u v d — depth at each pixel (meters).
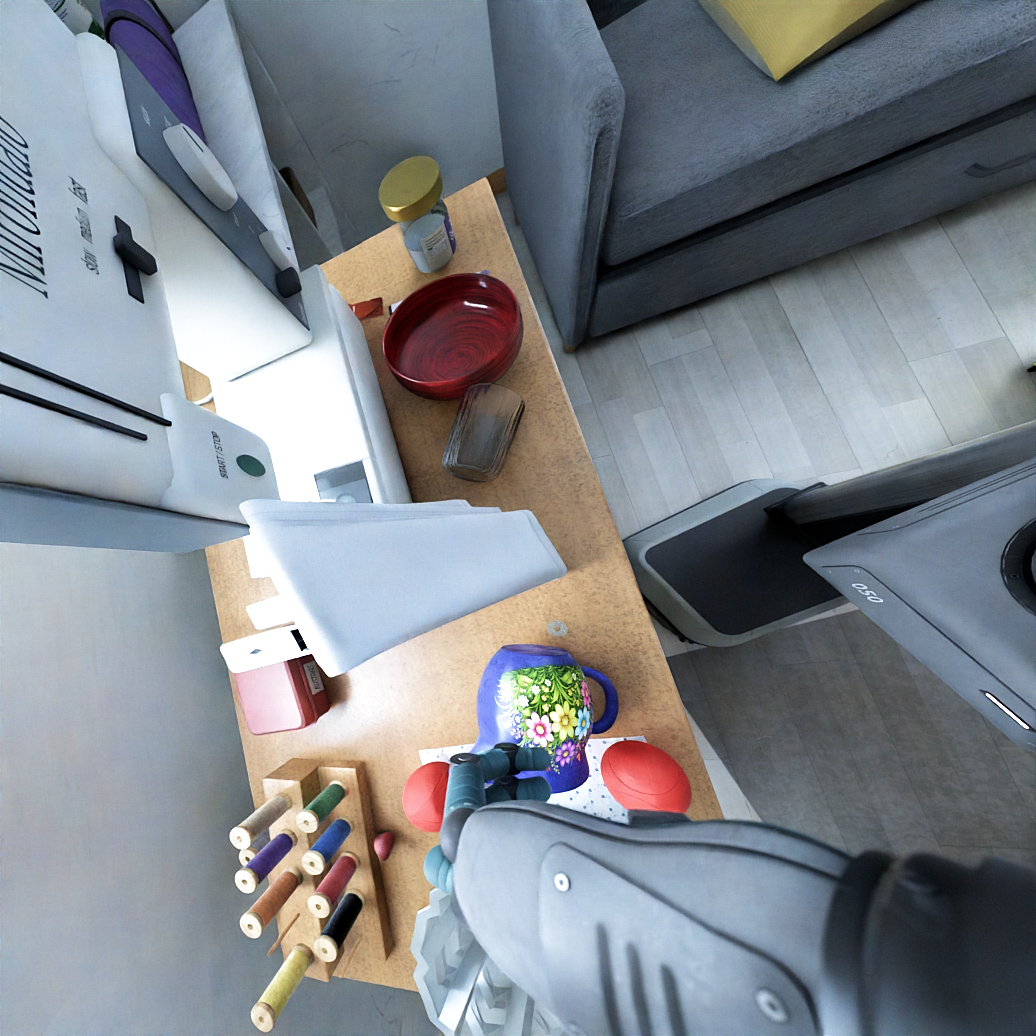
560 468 0.315
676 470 0.938
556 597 0.311
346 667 0.146
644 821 0.070
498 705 0.231
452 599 0.195
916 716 0.770
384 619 0.165
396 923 0.342
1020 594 0.223
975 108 0.547
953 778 0.747
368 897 0.335
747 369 0.899
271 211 0.548
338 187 1.047
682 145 0.576
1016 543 0.225
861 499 0.494
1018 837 0.714
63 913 0.335
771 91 0.538
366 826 0.343
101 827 0.377
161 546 0.192
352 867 0.330
